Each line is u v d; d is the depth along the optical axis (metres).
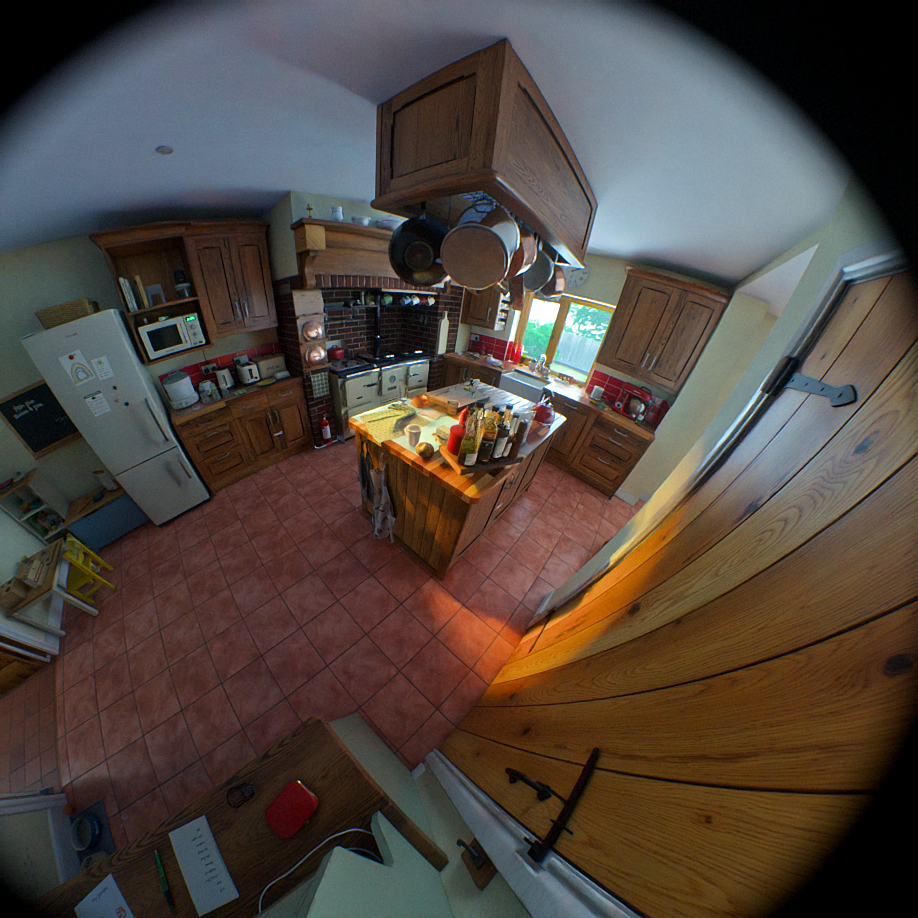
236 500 2.220
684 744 0.165
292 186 1.003
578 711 0.424
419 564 1.844
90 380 0.969
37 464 1.135
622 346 1.873
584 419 2.342
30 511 1.093
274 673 1.218
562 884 0.120
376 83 0.321
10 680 0.614
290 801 0.331
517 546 1.993
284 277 1.646
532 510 2.313
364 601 1.610
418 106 0.378
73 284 0.822
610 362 2.036
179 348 1.454
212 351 1.913
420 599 1.641
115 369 1.060
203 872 0.193
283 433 2.486
